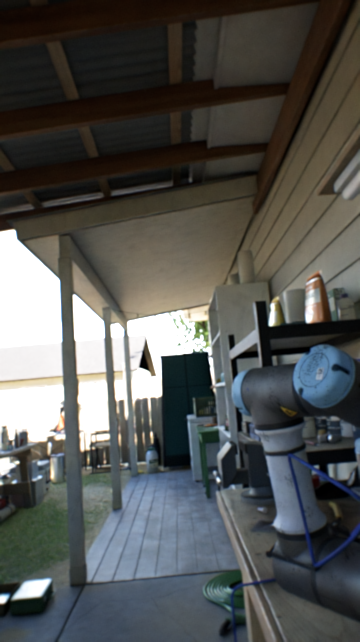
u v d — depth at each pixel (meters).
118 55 2.145
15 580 3.110
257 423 0.540
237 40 2.062
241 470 1.215
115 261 4.242
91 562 3.343
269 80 2.350
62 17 1.767
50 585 2.820
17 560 3.514
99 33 1.790
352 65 1.722
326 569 0.480
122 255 4.115
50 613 2.594
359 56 1.656
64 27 1.760
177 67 2.253
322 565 0.477
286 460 0.526
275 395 0.510
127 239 3.744
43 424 8.177
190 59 2.258
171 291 5.961
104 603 2.663
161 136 2.865
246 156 3.102
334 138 1.958
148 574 3.028
